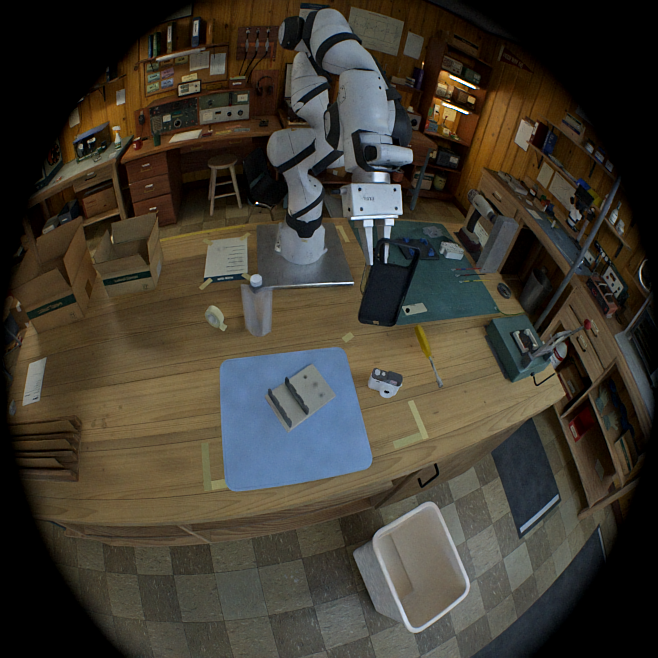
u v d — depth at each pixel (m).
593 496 1.413
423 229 1.243
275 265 0.958
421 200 3.389
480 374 0.866
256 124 2.221
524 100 1.938
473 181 3.103
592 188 1.541
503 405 0.817
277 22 1.784
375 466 0.674
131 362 0.708
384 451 0.697
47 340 0.675
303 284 0.928
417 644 1.076
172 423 0.647
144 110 1.849
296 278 0.938
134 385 0.676
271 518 0.977
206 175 2.829
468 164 3.105
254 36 1.832
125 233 0.816
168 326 0.790
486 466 1.671
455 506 1.518
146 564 1.095
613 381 1.560
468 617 1.154
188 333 0.789
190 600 1.061
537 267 2.443
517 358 0.855
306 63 0.619
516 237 2.083
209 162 2.339
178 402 0.678
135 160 1.847
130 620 0.892
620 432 1.339
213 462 0.620
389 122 0.477
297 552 1.304
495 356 0.916
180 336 0.779
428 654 1.040
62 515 0.440
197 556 1.195
